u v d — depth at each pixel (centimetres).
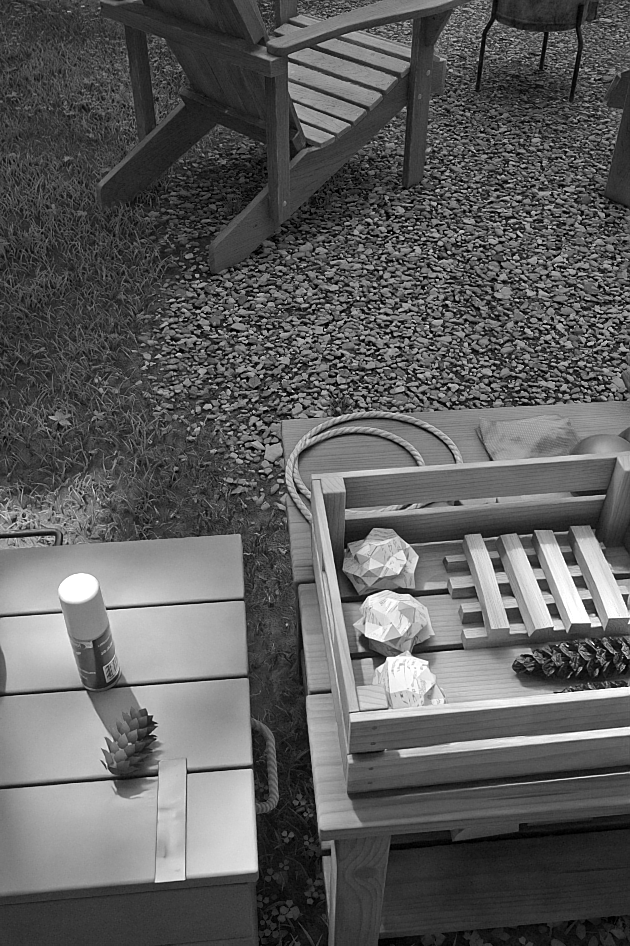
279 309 238.8
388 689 85.2
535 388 212.5
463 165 301.3
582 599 97.5
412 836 124.0
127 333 229.4
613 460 99.5
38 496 183.3
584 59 379.8
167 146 281.1
